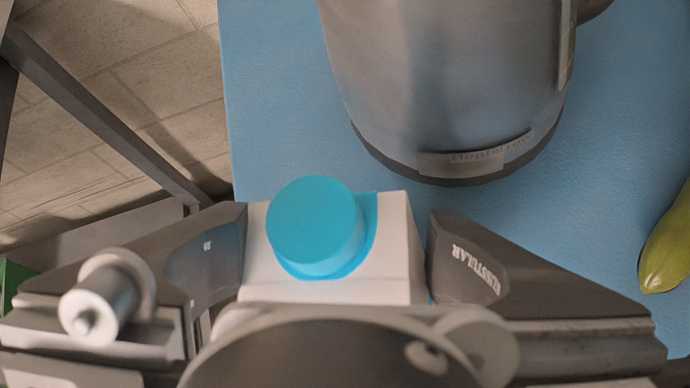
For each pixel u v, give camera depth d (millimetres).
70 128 1003
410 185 313
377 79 231
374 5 189
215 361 67
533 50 204
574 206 282
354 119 300
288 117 356
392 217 164
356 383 55
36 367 86
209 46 891
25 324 92
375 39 207
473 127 241
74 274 111
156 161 1056
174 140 1132
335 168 331
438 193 307
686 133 279
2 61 699
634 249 263
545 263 130
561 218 282
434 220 166
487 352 76
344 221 151
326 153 337
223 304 1290
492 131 245
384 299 153
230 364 63
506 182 299
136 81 928
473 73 208
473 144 254
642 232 265
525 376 91
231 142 360
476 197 300
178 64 914
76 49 812
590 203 280
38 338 91
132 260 95
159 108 1018
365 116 272
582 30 326
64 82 773
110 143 942
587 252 270
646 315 101
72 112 832
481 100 223
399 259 158
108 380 86
